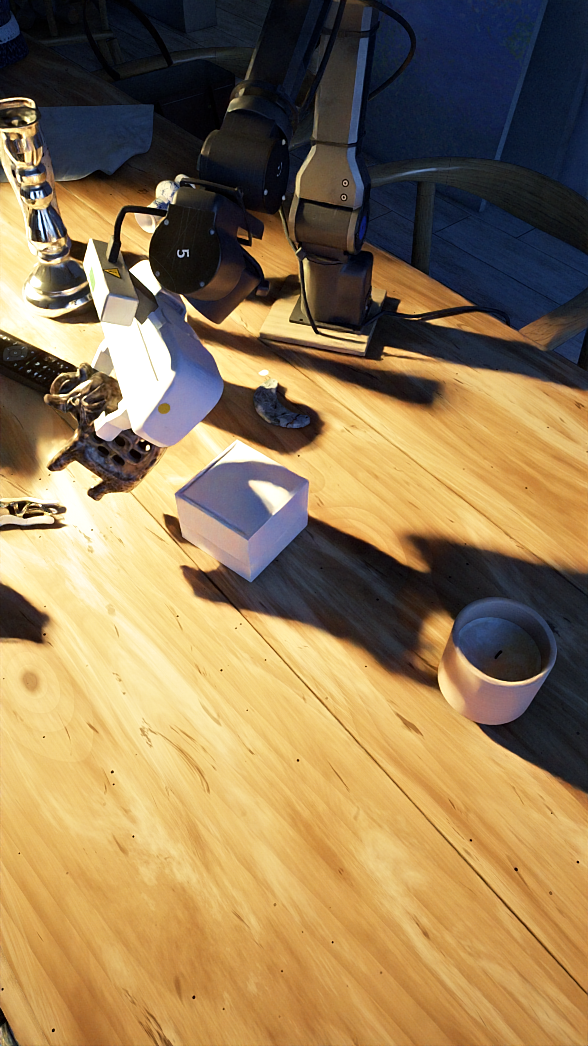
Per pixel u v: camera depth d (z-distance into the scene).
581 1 2.188
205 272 0.520
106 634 0.646
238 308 0.956
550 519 0.734
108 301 0.537
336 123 0.756
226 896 0.514
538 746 0.585
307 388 0.858
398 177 1.337
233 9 3.987
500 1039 0.463
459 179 1.349
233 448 0.701
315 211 0.817
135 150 1.215
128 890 0.516
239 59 1.672
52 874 0.522
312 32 0.577
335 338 0.901
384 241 2.493
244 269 0.575
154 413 0.559
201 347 0.601
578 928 0.503
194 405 0.570
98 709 0.602
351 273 0.860
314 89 0.612
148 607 0.664
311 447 0.796
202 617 0.658
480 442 0.802
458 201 2.661
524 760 0.578
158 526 0.724
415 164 1.340
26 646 0.638
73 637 0.644
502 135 2.430
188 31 3.749
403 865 0.528
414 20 2.498
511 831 0.544
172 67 1.624
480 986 0.481
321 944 0.496
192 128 1.612
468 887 0.519
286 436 0.807
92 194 1.144
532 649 0.578
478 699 0.556
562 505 0.746
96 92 1.394
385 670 0.627
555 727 0.595
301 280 0.867
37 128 0.801
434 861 0.530
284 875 0.523
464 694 0.564
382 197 2.685
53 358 0.854
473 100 2.453
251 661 0.631
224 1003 0.474
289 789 0.562
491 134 2.453
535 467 0.779
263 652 0.636
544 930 0.502
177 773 0.569
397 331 0.928
